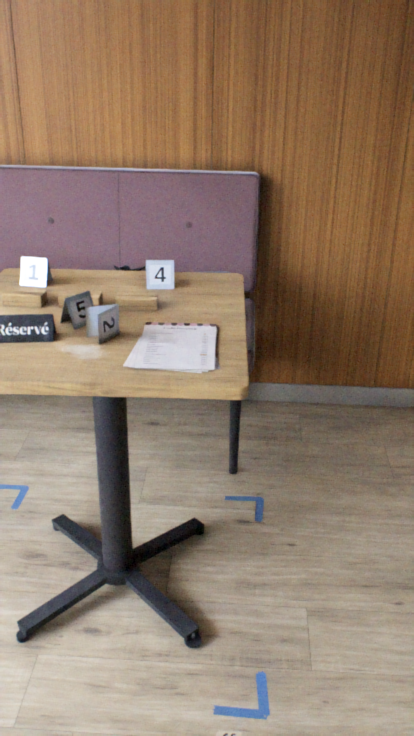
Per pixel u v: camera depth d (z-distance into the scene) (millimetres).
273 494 2217
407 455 2420
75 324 1489
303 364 2660
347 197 2378
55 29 2202
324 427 2570
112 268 2417
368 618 1777
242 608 1800
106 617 1766
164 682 1601
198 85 2250
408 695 1580
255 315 2584
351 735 1492
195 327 1497
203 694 1575
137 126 2316
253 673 1626
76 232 2384
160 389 1282
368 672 1633
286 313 2574
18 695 1565
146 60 2227
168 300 1639
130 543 1809
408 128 2271
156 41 2201
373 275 2492
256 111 2274
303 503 2180
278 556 1970
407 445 2474
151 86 2260
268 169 2353
